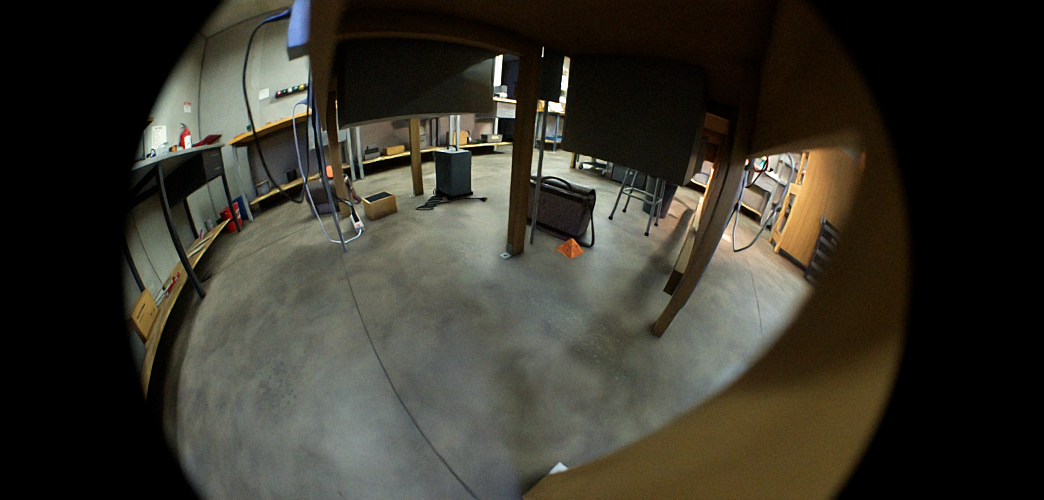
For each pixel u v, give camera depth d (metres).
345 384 0.426
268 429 0.227
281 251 0.862
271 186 1.565
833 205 0.664
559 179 1.060
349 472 0.251
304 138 1.656
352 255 0.890
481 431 0.403
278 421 0.262
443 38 0.364
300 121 1.423
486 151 3.660
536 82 0.610
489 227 1.182
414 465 0.312
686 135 0.488
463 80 0.630
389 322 0.621
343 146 2.108
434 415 0.418
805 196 0.977
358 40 0.319
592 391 0.496
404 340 0.578
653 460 0.069
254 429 0.198
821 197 0.791
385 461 0.302
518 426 0.419
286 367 0.396
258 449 0.163
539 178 0.886
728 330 0.645
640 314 0.726
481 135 3.271
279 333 0.477
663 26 0.234
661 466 0.058
